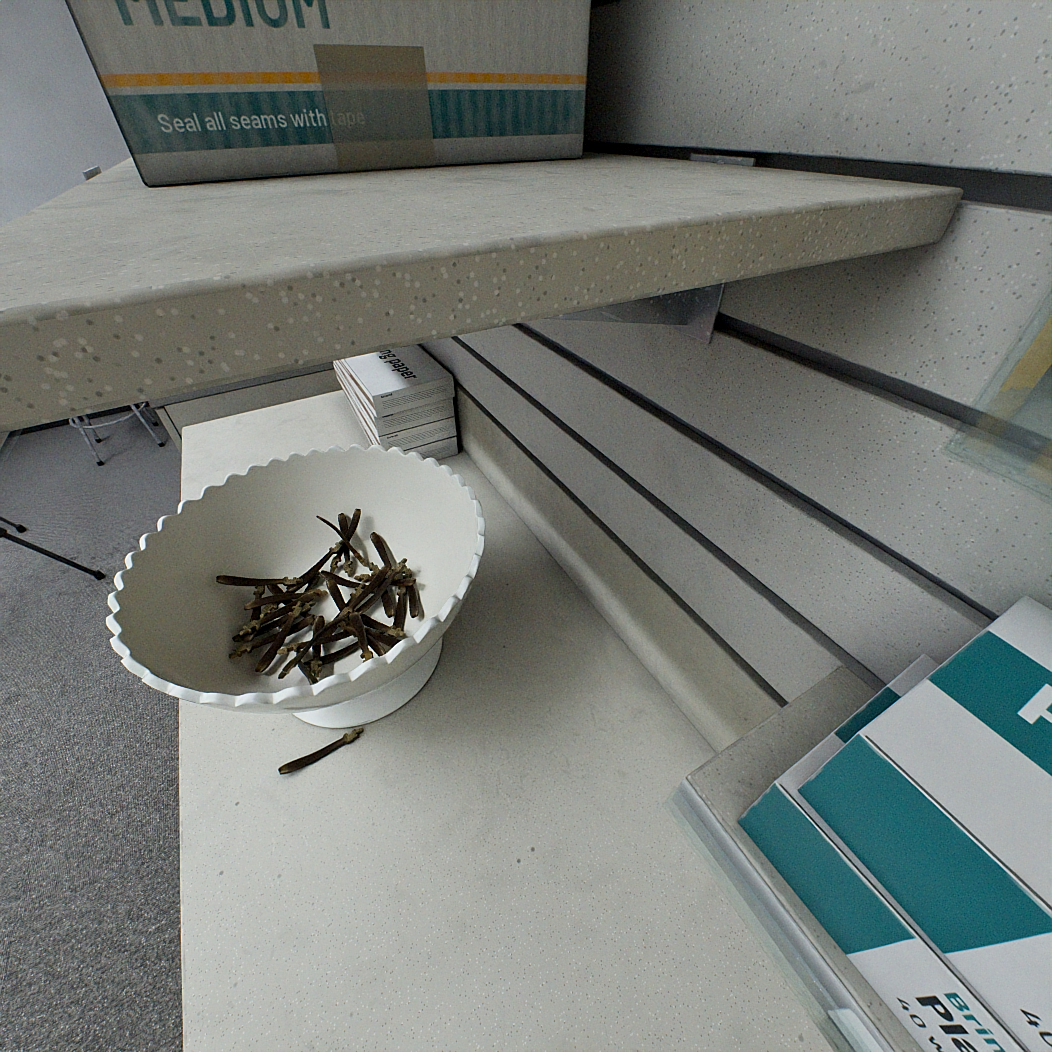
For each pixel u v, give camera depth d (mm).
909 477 213
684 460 342
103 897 1025
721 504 324
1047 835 119
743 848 206
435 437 776
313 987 317
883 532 232
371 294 89
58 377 73
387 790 413
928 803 128
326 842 383
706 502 336
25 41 1796
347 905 352
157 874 1059
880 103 177
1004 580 193
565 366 441
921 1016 152
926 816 130
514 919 345
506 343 535
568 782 417
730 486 311
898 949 152
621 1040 297
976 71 152
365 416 780
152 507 2077
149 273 80
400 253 88
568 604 567
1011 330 166
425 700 477
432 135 225
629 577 467
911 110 170
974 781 130
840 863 162
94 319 71
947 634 220
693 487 343
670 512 386
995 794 127
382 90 207
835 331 221
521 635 535
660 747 438
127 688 1414
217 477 776
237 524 486
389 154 222
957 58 154
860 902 160
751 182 171
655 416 355
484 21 208
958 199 163
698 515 348
